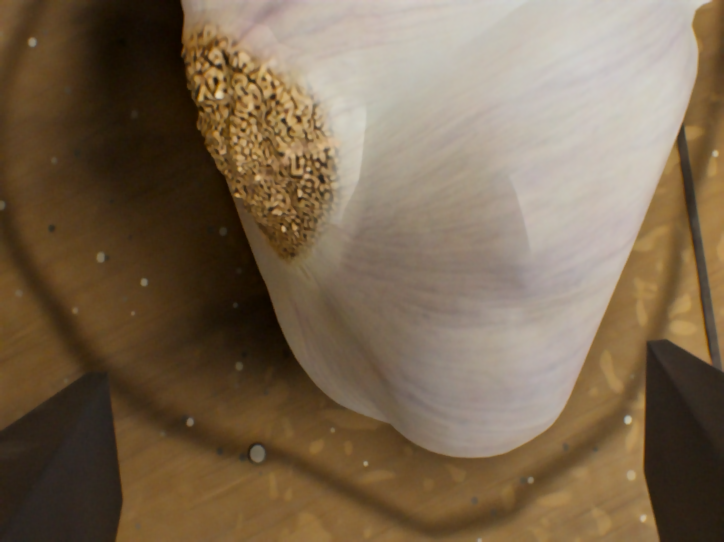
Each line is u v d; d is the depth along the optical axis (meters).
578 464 0.220
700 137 0.218
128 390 0.222
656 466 0.135
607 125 0.168
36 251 0.222
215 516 0.222
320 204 0.177
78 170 0.222
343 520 0.221
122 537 0.223
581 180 0.166
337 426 0.221
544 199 0.165
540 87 0.167
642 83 0.170
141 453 0.222
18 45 0.222
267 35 0.173
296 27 0.171
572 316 0.172
